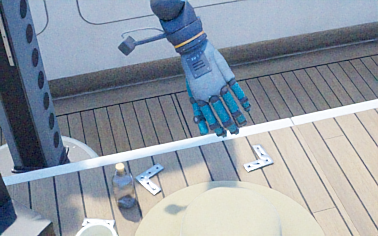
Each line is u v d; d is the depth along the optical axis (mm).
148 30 2200
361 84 2310
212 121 982
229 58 2389
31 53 1456
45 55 2153
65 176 1179
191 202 1003
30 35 1443
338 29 2435
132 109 2245
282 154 1204
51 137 1640
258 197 993
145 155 1223
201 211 969
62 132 2161
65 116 2229
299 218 1067
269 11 2286
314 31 2412
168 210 1093
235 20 2273
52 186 1159
